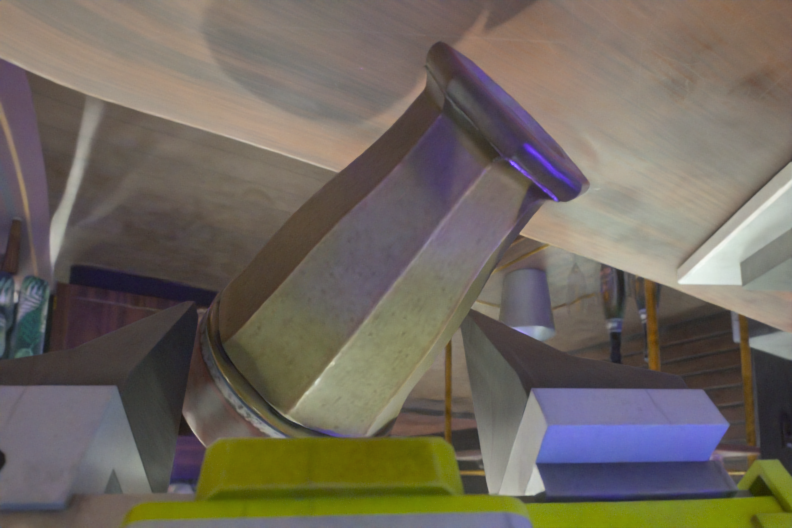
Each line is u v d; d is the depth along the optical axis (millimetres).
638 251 326
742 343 1386
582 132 217
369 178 125
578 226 297
